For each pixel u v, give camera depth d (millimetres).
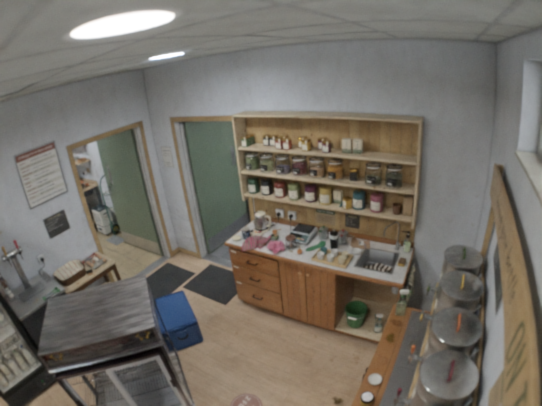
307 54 2743
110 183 4793
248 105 3272
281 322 3404
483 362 1175
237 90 3266
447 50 2135
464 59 2093
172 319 3103
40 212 2919
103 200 5276
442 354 1161
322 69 2733
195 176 4333
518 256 856
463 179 2458
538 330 652
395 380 1730
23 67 874
